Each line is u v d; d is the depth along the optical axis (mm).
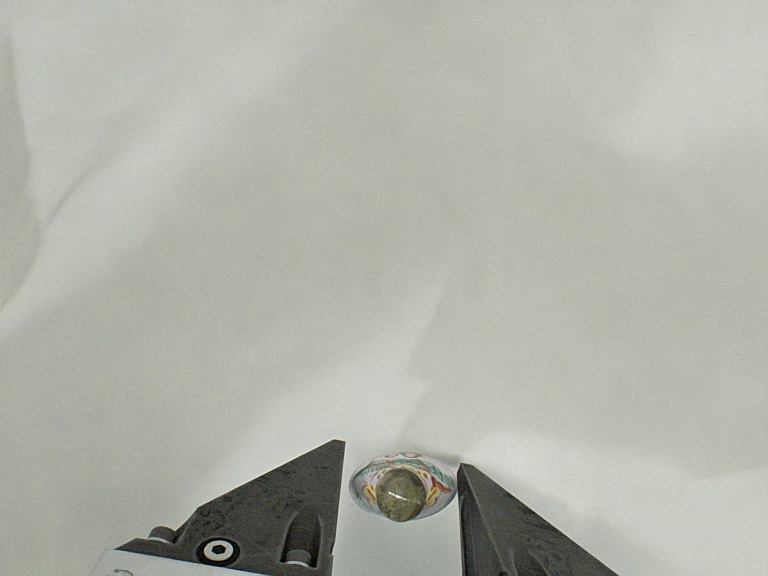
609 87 218
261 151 217
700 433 172
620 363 181
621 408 176
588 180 204
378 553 166
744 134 207
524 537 123
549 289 191
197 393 186
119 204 213
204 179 215
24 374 192
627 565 160
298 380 185
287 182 212
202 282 200
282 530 106
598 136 210
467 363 184
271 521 109
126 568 87
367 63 229
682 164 204
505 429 176
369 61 229
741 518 163
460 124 216
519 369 182
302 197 209
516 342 185
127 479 178
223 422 182
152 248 206
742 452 169
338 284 196
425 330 188
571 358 182
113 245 207
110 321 197
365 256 199
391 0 240
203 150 219
